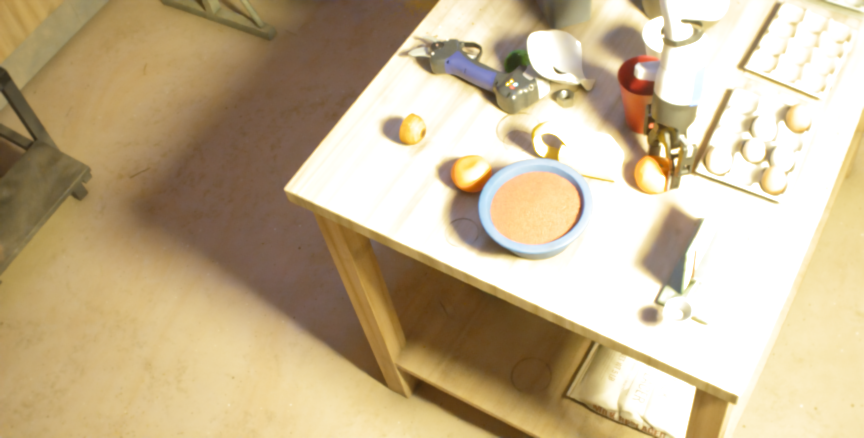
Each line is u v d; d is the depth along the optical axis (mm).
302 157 2860
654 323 1417
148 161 2963
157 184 2899
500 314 2207
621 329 1421
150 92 3153
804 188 1510
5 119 3220
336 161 1707
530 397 2073
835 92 1616
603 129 1650
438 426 2285
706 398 1434
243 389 2430
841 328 2244
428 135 1707
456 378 2130
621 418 1970
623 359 2013
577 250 1515
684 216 1518
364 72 3029
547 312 1471
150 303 2638
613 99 1687
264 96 3042
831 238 2397
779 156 1497
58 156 2593
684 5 1313
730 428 1949
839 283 2317
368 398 2359
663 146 1608
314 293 2568
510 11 1863
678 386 1955
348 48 3107
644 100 1536
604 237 1521
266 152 2897
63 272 2759
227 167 2889
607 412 1985
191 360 2506
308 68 3084
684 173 1471
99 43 3366
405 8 3178
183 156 2949
